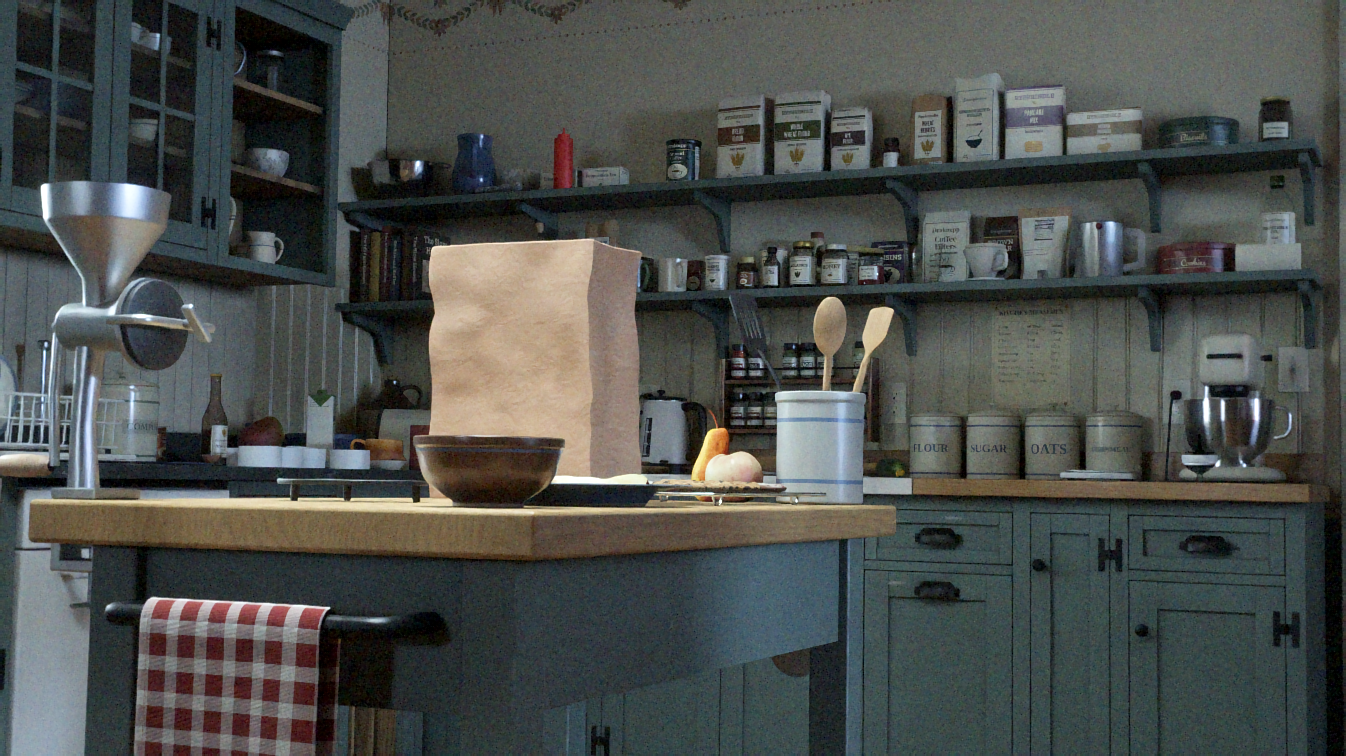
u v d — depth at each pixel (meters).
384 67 5.471
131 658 1.759
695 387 4.969
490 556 1.543
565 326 2.298
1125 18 4.518
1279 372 4.297
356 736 4.393
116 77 3.918
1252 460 4.089
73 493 1.792
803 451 2.428
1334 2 4.306
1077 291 4.370
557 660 1.676
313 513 1.626
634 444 2.413
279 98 4.507
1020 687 3.925
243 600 1.722
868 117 4.663
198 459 4.603
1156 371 4.426
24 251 4.074
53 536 1.759
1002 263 4.537
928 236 4.625
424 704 1.626
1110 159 4.251
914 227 4.687
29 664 3.282
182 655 1.622
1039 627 3.916
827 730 2.443
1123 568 3.845
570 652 1.701
